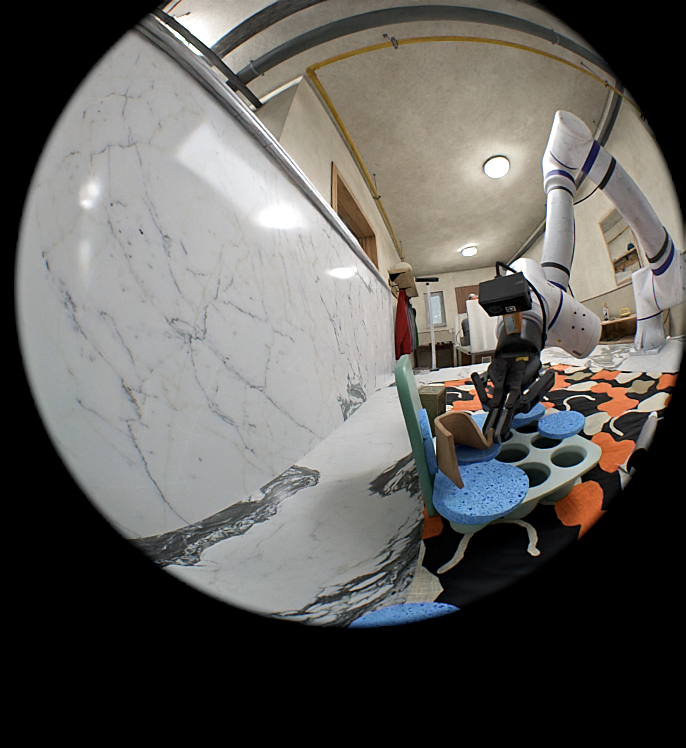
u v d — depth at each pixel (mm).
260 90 903
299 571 51
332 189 1091
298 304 391
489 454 145
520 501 56
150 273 136
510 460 156
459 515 72
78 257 58
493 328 2067
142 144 104
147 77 62
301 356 375
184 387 152
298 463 282
